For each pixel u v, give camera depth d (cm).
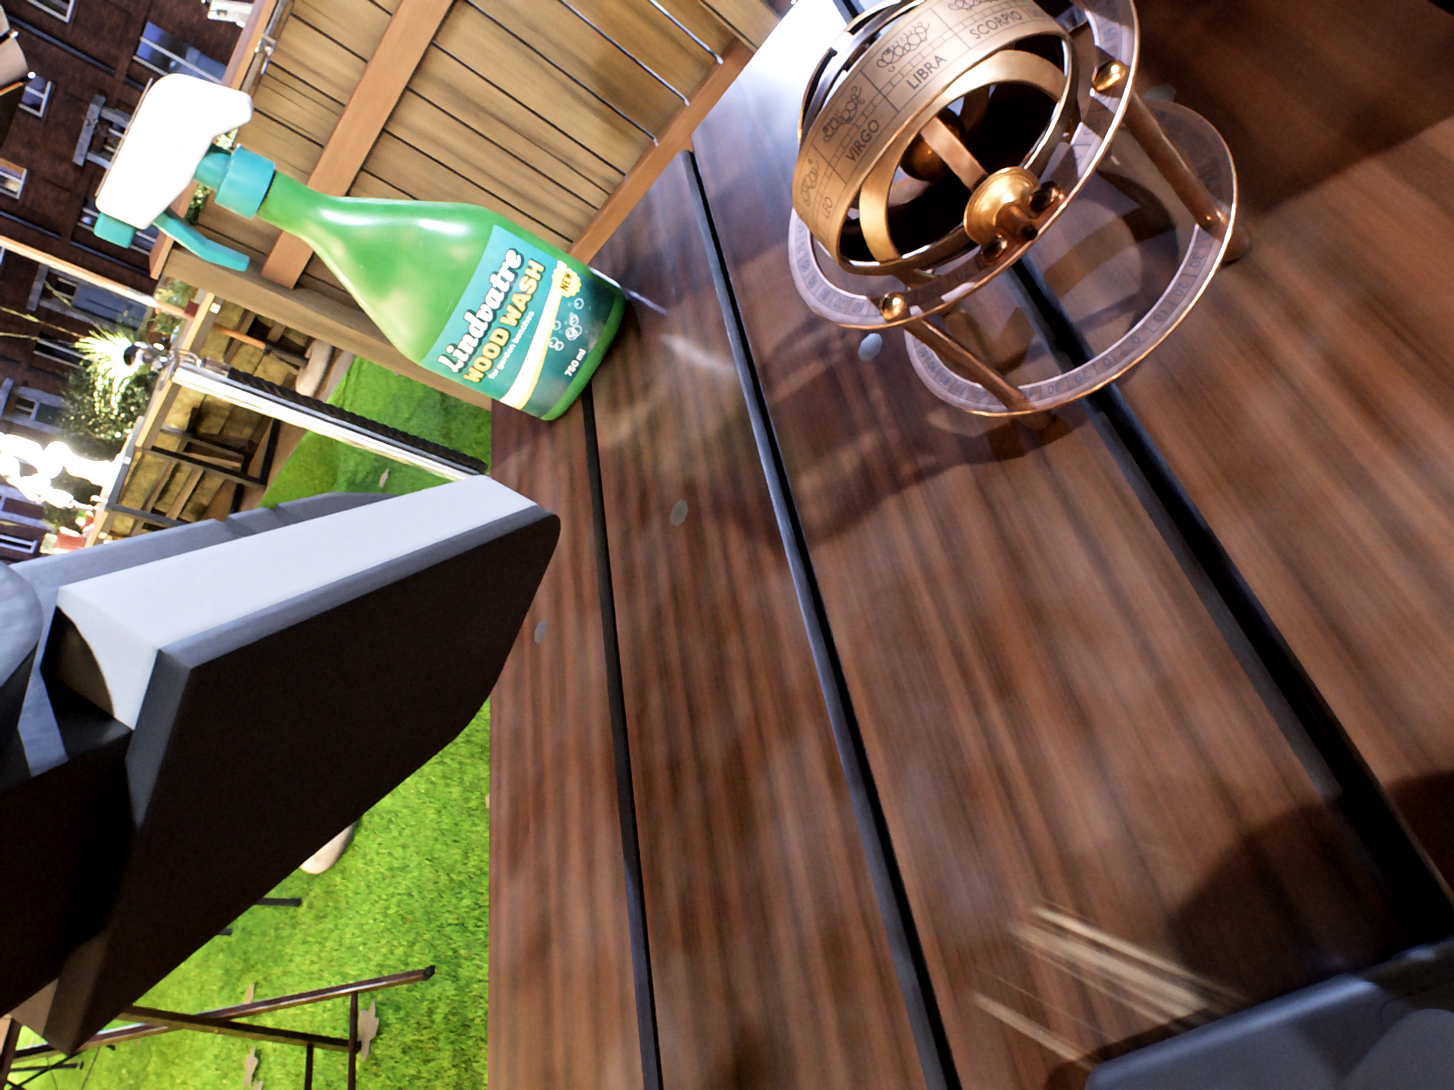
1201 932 19.9
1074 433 26.7
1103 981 21.2
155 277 177.9
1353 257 22.1
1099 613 24.3
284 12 899.1
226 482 683.0
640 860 37.0
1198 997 19.6
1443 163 21.2
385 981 188.5
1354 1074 6.1
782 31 50.0
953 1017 23.8
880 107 20.3
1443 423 19.5
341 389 469.0
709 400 43.4
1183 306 23.4
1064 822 23.1
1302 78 24.7
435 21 152.4
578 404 55.0
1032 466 27.5
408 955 205.0
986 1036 22.9
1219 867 20.0
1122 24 19.9
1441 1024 5.6
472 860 197.0
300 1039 191.9
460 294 48.2
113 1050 381.9
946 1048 24.6
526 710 47.5
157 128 40.0
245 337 499.4
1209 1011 19.3
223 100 40.4
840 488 34.0
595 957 36.3
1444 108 21.6
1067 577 25.4
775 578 35.3
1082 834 22.7
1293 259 23.3
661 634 40.1
